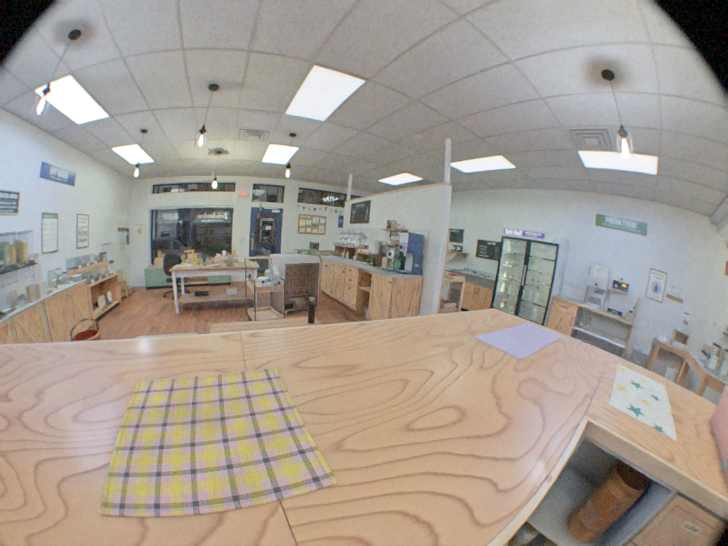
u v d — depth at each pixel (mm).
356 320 4132
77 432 204
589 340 3165
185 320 3322
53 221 1531
